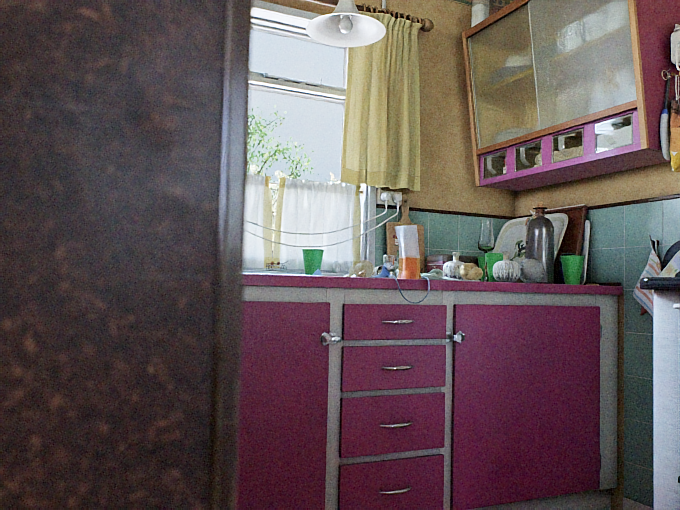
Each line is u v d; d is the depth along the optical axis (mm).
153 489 227
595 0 1952
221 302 236
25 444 209
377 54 2381
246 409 1600
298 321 1670
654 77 1852
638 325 2131
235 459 236
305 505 1660
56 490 213
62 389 215
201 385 235
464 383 1895
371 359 1761
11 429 208
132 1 230
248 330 1610
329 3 2281
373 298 1790
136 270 227
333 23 2063
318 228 2374
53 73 217
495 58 2417
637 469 2109
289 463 1645
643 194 2145
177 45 236
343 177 2290
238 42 242
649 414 2076
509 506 2008
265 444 1618
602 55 1946
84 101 221
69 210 218
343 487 1709
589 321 2127
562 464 2052
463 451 1885
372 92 2374
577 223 2362
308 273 2201
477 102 2540
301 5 2339
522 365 1995
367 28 2054
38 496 210
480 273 2039
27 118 213
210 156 240
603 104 1959
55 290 215
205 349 237
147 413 227
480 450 1912
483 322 1934
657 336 1417
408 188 2514
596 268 2308
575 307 2102
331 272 2422
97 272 221
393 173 2420
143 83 230
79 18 221
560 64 2106
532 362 2013
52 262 215
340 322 1742
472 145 2566
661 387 1399
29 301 211
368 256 2407
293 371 1659
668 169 2060
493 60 2429
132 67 229
